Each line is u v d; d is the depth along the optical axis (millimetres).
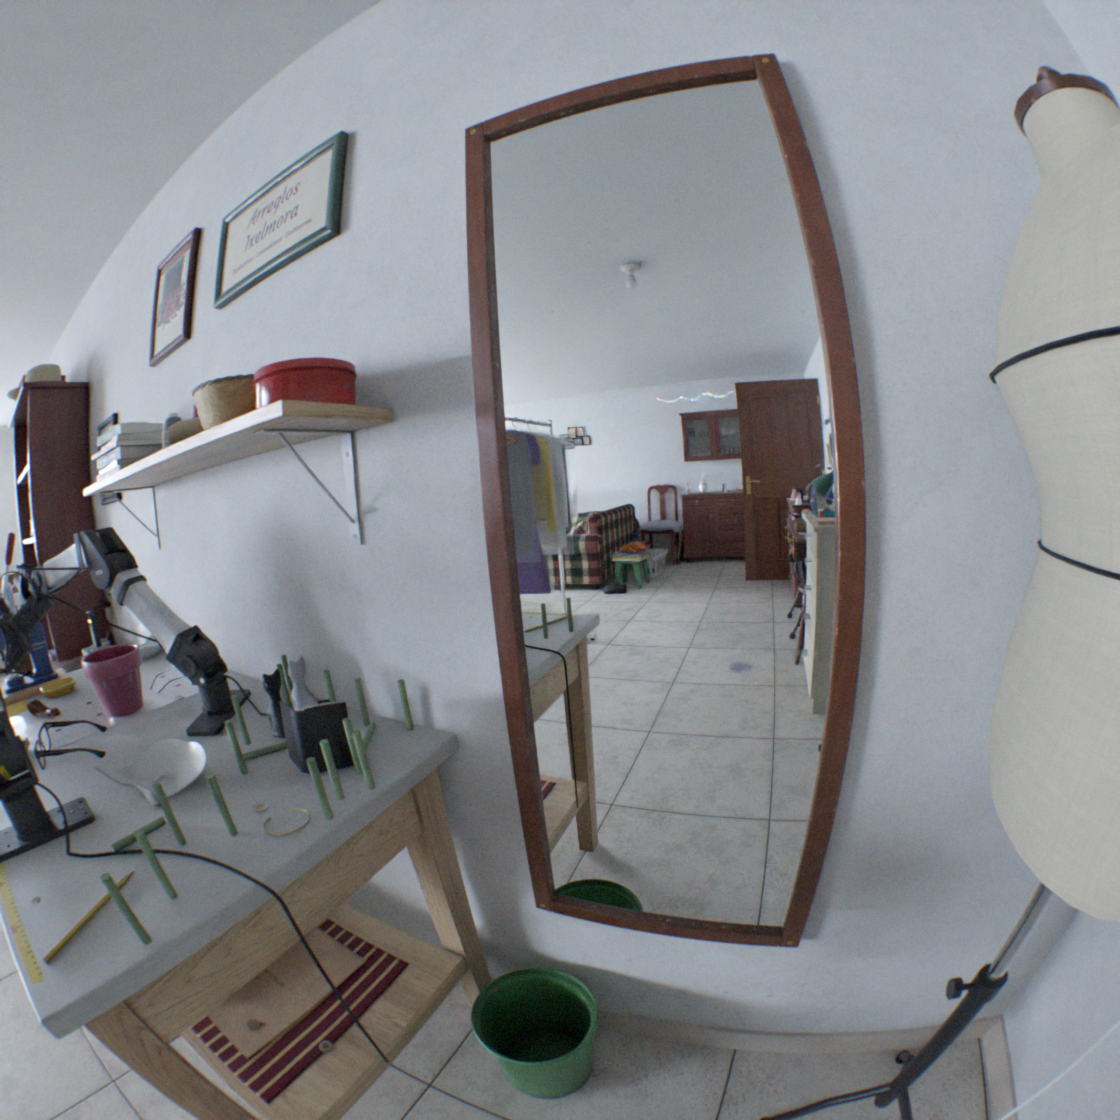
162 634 705
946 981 446
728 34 408
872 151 386
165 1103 282
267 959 367
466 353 625
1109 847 135
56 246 960
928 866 466
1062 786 195
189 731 655
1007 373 266
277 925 398
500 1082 582
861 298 433
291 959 638
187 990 259
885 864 492
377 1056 458
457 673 706
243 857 397
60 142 543
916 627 459
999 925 411
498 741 697
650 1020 679
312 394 561
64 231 913
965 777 442
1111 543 188
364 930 760
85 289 1344
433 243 622
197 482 951
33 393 1083
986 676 426
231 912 322
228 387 599
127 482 850
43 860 271
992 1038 357
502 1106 519
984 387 392
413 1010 571
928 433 428
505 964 808
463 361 629
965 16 251
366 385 700
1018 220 327
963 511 423
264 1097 311
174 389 969
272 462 815
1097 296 146
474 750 719
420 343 651
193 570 1012
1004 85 271
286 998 537
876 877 498
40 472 1150
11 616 605
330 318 716
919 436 433
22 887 214
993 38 245
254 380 560
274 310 773
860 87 365
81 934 205
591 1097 541
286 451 794
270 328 782
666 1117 471
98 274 1288
